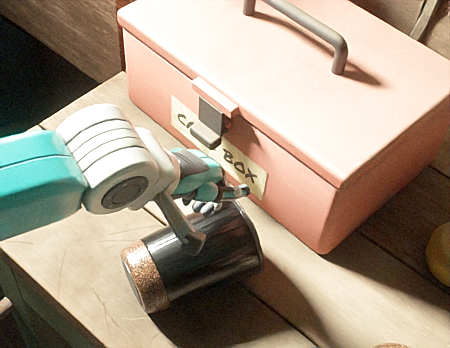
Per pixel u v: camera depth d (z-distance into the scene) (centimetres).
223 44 71.3
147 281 60.9
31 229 43.7
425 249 72.7
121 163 43.7
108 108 46.1
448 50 87.1
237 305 66.9
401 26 89.8
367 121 65.1
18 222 42.0
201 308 66.5
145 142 49.8
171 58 70.9
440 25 85.7
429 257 69.7
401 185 76.1
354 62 70.7
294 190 67.5
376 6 90.7
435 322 67.1
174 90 74.5
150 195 49.3
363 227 74.1
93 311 65.6
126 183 44.5
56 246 70.1
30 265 68.5
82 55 99.1
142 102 81.8
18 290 85.9
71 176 42.6
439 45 87.5
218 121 68.7
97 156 43.9
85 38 95.5
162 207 48.6
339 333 65.6
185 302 66.8
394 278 70.1
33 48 167.6
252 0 73.1
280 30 73.4
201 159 56.3
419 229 74.4
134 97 82.7
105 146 44.1
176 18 73.7
